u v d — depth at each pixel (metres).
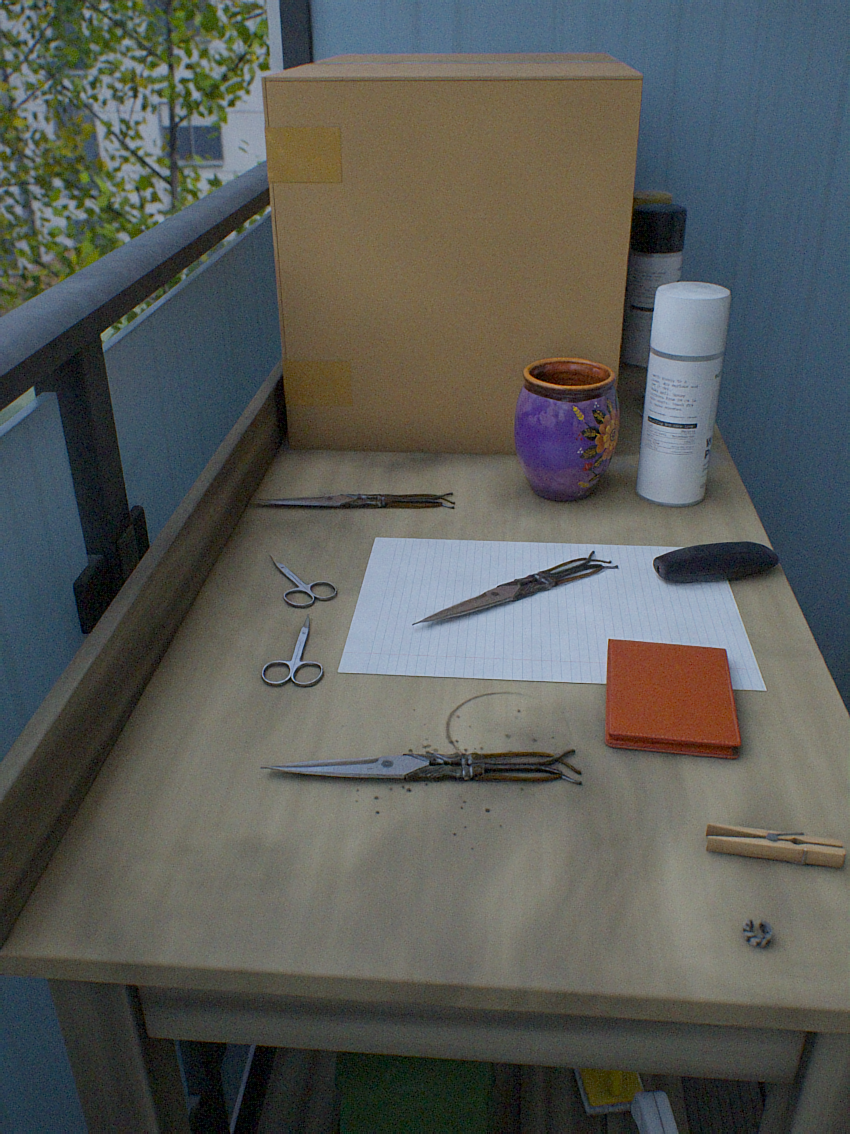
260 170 1.249
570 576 0.841
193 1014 0.567
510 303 0.996
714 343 0.886
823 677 0.713
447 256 0.980
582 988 0.489
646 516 0.941
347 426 1.073
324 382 1.051
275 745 0.653
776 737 0.656
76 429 0.727
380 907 0.534
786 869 0.555
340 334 1.026
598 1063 0.557
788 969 0.498
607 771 0.628
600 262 0.971
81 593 0.736
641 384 1.268
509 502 0.970
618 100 0.903
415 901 0.538
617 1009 0.491
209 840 0.579
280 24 1.405
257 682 0.714
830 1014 0.480
